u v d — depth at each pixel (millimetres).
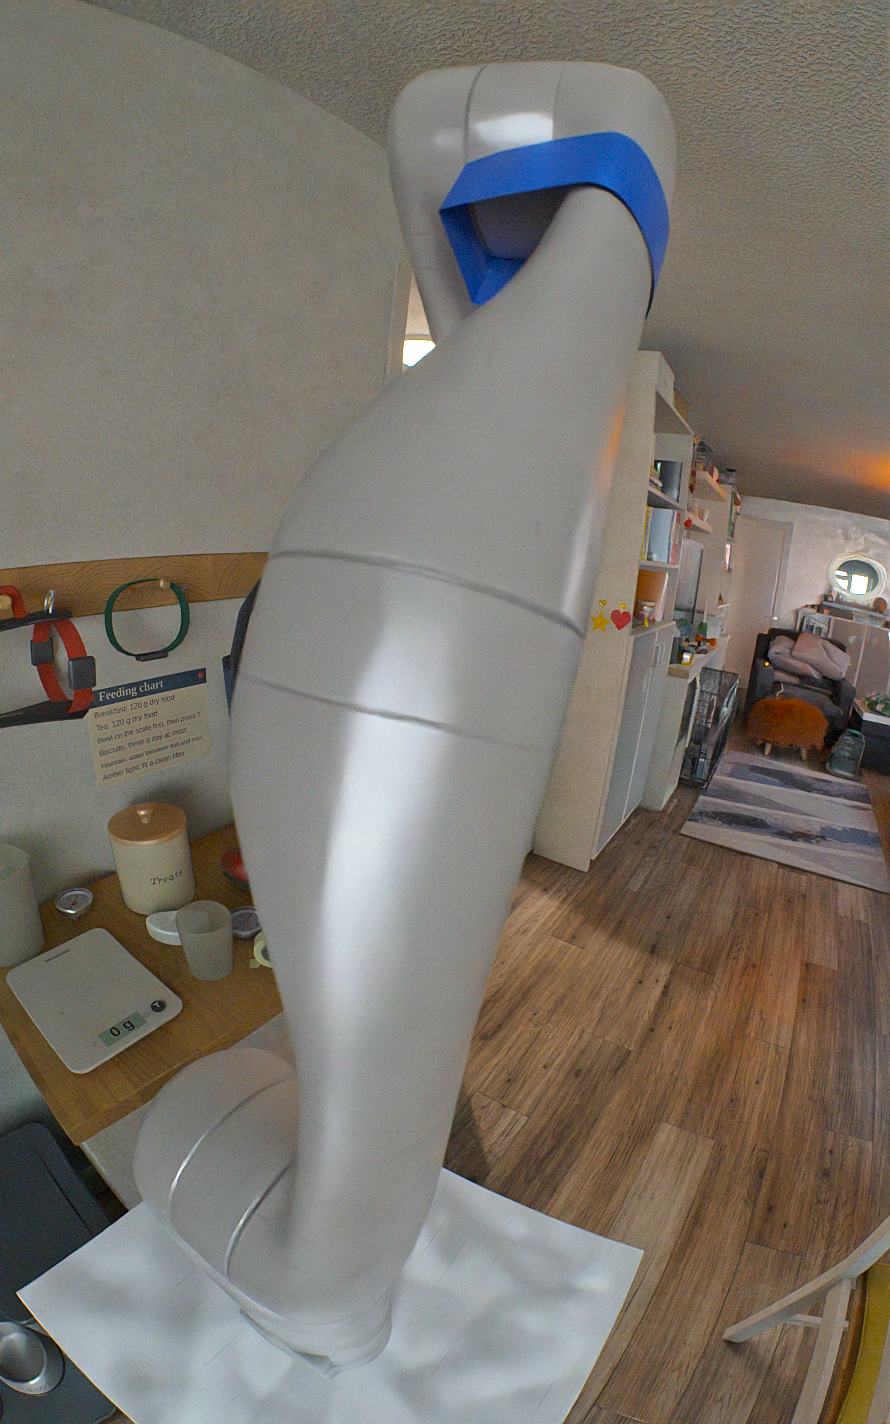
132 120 453
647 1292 738
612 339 128
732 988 1697
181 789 940
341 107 698
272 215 739
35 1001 514
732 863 2514
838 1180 924
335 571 116
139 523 758
